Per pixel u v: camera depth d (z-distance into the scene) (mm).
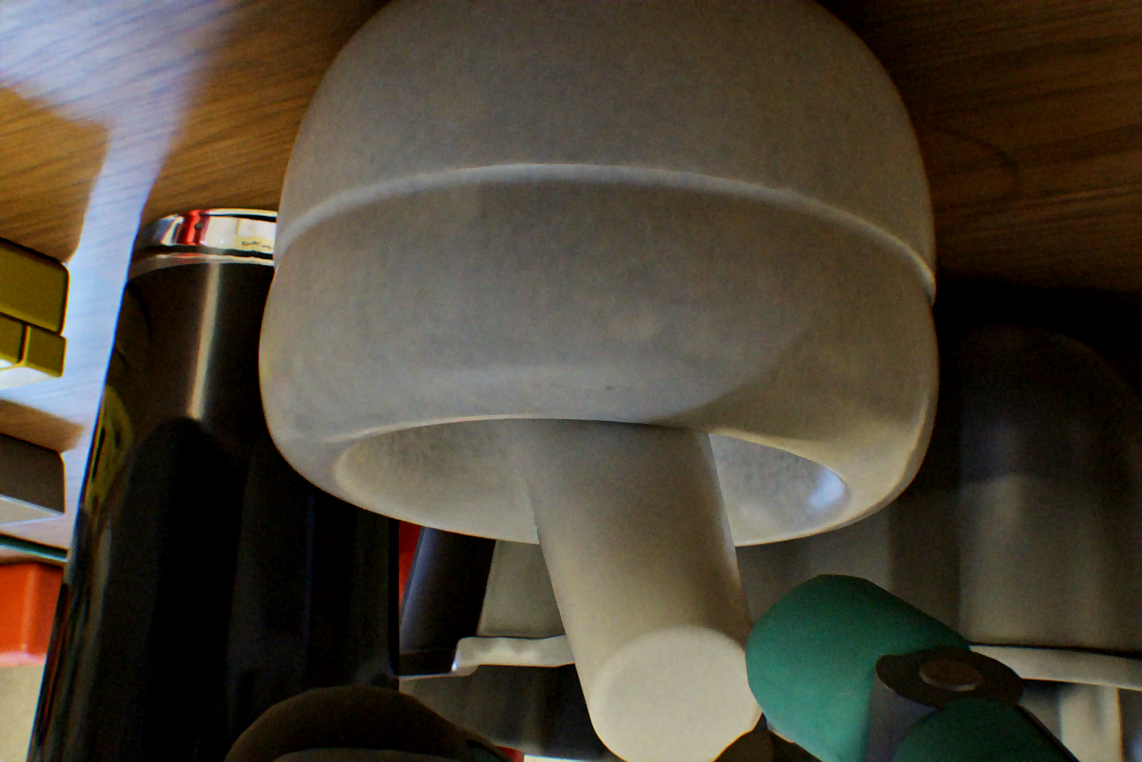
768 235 332
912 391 351
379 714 141
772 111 338
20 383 538
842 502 376
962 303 529
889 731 228
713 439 412
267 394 363
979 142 434
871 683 233
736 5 346
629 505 316
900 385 347
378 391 336
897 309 347
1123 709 660
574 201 328
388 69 350
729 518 407
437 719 143
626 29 338
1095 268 500
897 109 364
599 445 331
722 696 297
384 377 334
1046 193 458
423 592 541
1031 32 386
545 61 336
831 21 361
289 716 141
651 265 324
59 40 413
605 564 308
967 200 464
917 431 357
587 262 324
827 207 340
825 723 237
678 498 319
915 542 468
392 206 340
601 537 313
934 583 467
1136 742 650
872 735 231
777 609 247
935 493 475
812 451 343
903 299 350
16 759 1024
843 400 337
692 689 295
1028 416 484
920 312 356
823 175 340
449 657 517
